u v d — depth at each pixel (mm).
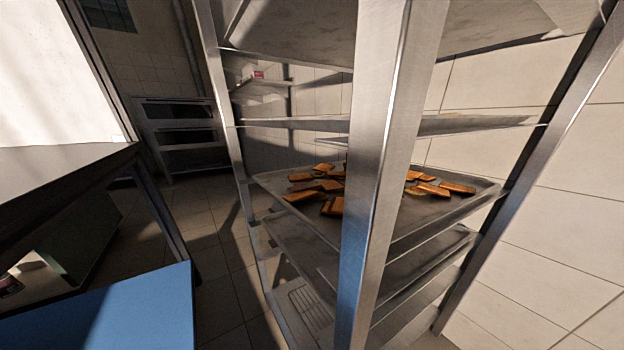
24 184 194
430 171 518
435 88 491
